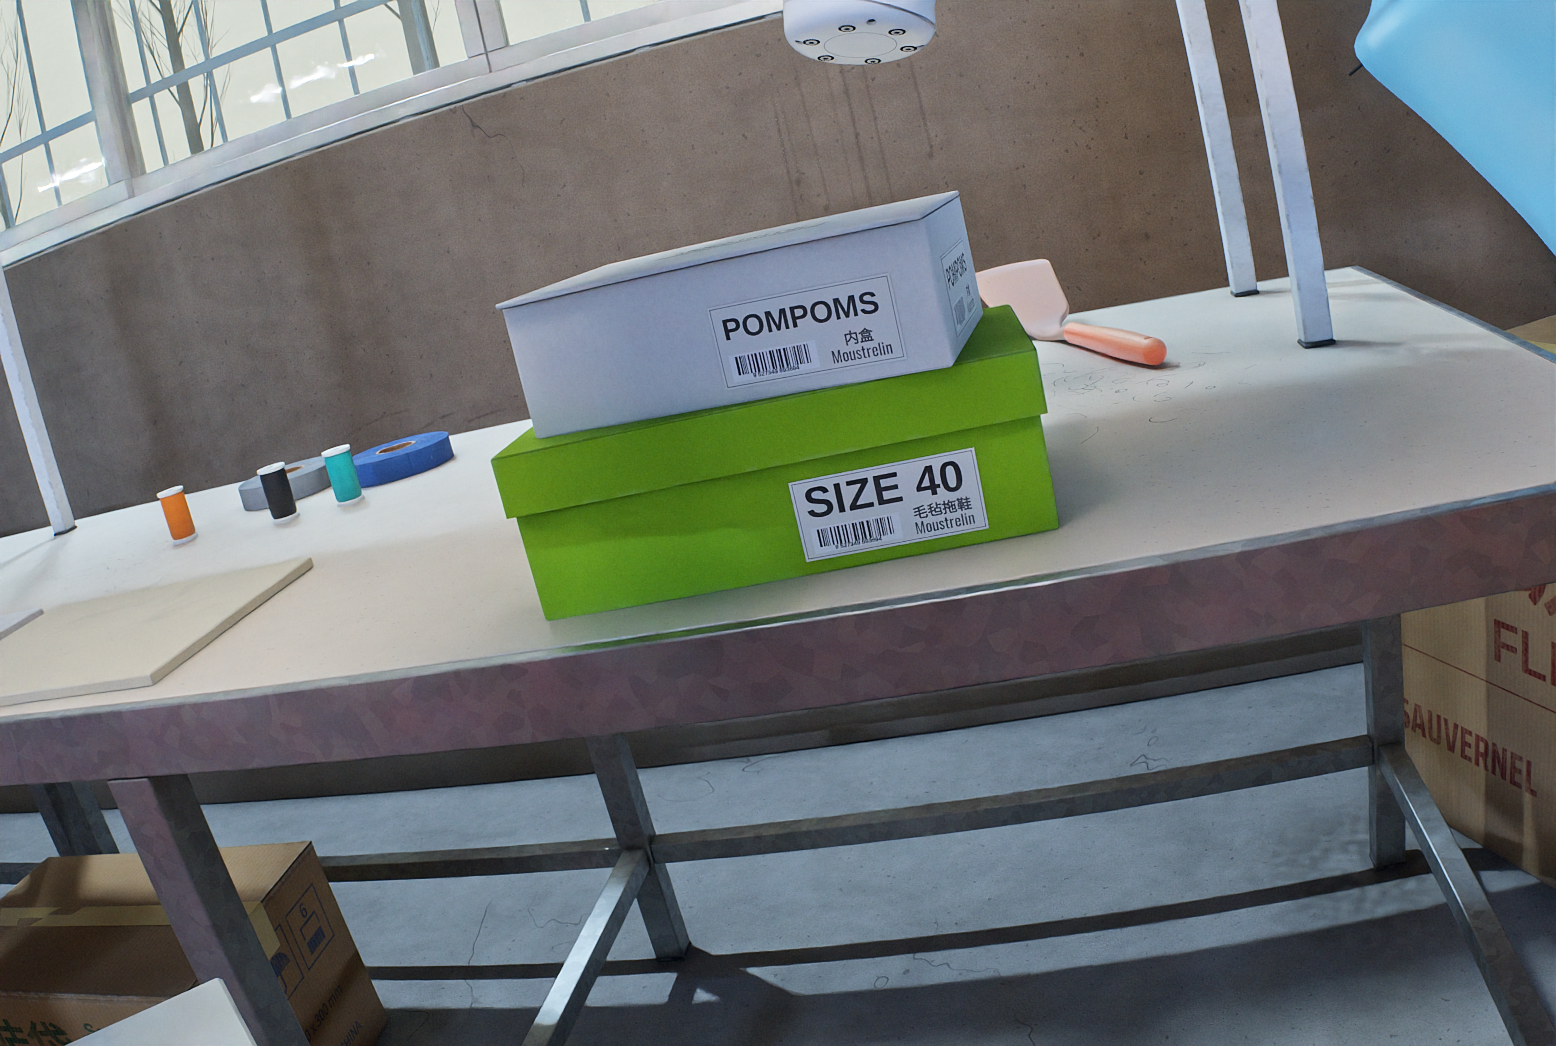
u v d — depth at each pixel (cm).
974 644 61.3
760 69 185.8
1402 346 87.8
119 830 241.2
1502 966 95.5
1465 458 61.4
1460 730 140.3
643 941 169.2
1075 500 70.6
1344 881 142.7
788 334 65.2
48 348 221.8
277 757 70.8
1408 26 100.5
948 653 61.6
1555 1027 106.4
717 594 69.1
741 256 64.6
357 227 203.8
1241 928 140.3
